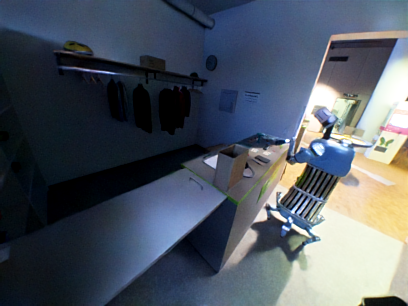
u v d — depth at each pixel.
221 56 2.645
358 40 5.528
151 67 1.901
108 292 0.368
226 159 0.791
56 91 1.490
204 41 2.830
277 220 1.760
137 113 2.153
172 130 2.402
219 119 3.026
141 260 0.461
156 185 0.839
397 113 3.918
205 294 1.004
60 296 0.335
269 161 1.358
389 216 1.988
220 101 2.790
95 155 2.021
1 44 1.083
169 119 2.403
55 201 1.567
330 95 7.308
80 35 1.484
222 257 1.031
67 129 1.676
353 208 2.108
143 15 1.882
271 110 2.250
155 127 2.656
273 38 1.993
